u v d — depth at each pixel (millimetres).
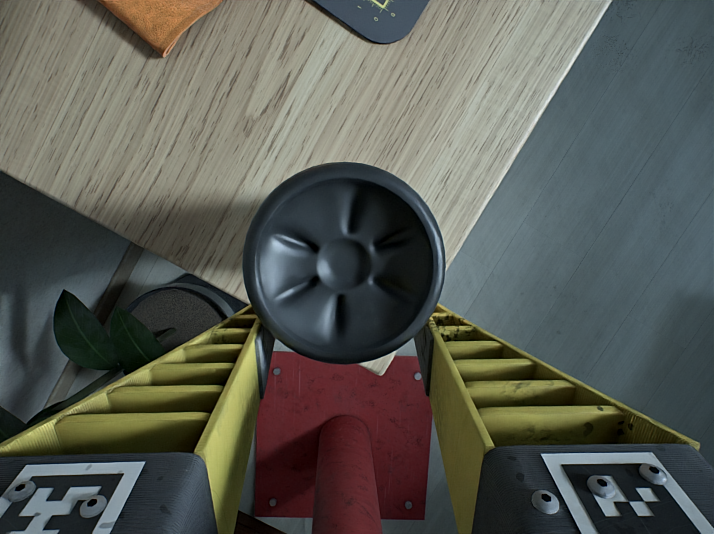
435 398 116
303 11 299
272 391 1221
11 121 302
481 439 78
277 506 1271
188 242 318
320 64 304
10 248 676
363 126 311
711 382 1282
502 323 1233
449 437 101
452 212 322
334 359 116
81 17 295
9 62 297
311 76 305
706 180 1198
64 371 1132
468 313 1225
